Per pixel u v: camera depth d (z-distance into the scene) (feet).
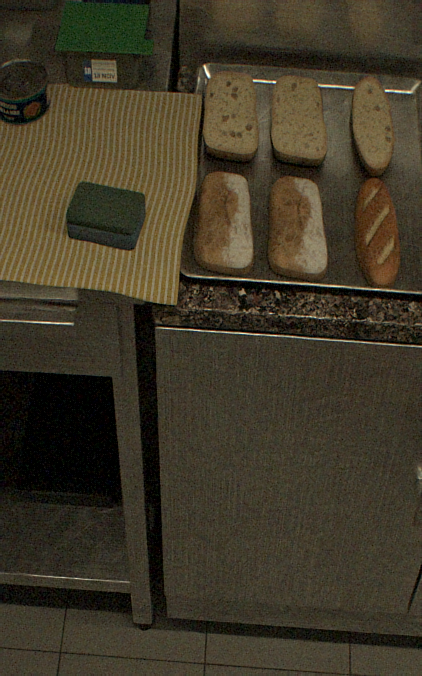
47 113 4.501
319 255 4.075
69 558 6.125
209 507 5.098
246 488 4.949
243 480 4.899
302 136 4.434
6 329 4.149
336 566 5.444
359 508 5.010
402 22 4.545
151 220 4.168
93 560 6.121
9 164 4.333
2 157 4.354
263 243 4.199
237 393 4.405
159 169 4.322
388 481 4.819
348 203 4.326
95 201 4.068
